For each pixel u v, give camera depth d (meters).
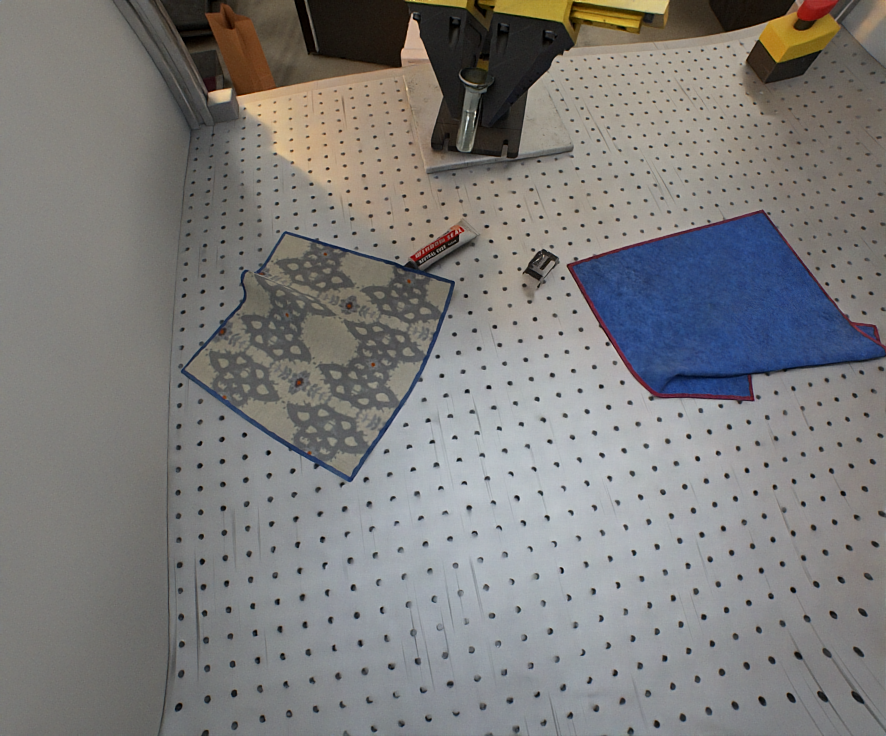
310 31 2.033
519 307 0.614
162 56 0.658
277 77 2.101
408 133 0.747
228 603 0.473
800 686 0.439
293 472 0.540
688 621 0.462
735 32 0.870
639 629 0.461
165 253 0.616
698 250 0.647
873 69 0.800
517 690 0.441
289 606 0.473
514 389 0.568
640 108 0.772
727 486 0.518
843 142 0.740
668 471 0.526
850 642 0.454
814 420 0.547
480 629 0.464
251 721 0.429
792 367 0.570
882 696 0.442
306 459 0.535
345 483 0.524
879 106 0.766
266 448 0.540
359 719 0.430
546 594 0.476
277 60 2.158
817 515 0.502
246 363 0.583
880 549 0.488
